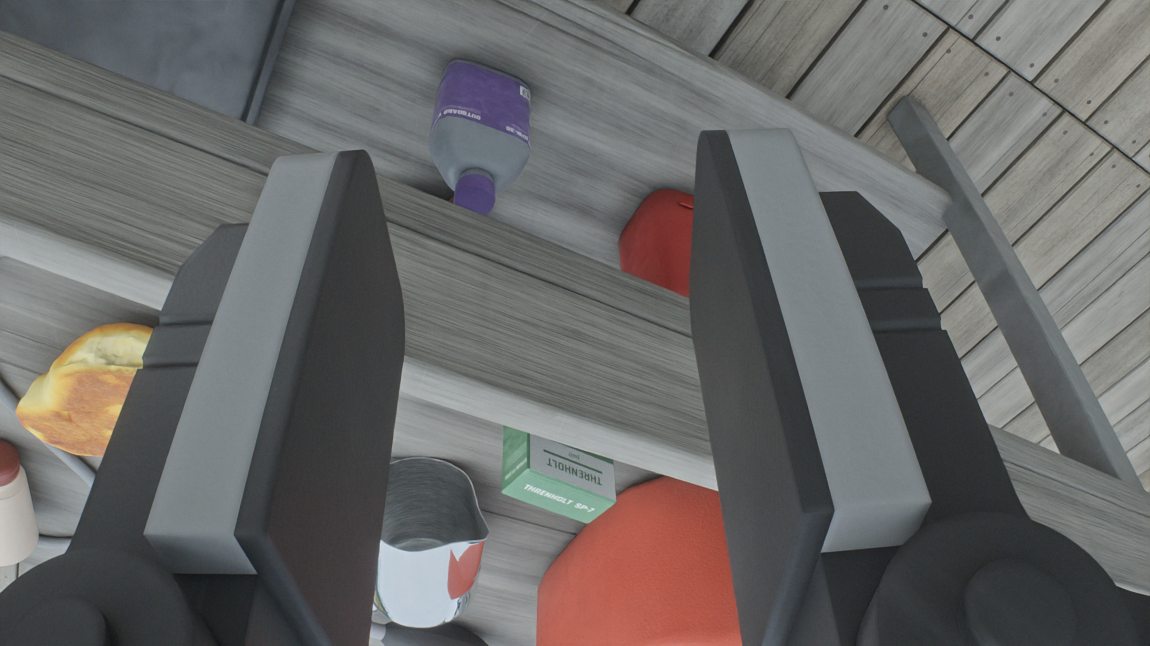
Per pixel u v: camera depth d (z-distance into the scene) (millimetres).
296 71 998
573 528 716
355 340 63
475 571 630
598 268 557
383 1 941
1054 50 1269
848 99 1338
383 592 624
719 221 62
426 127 1060
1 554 641
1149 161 1418
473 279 490
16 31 931
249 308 54
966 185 1167
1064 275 1611
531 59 999
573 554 692
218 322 53
